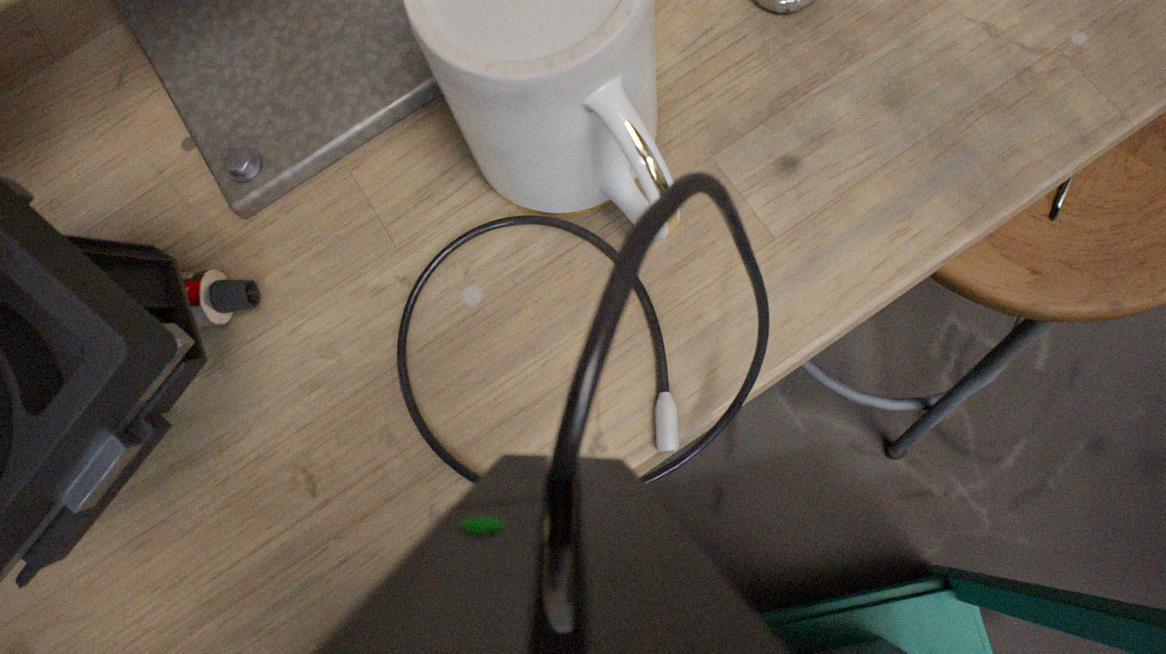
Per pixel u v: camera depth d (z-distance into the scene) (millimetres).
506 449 280
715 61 313
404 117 319
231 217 314
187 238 314
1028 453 1124
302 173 308
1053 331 1165
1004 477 1119
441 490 279
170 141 326
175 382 188
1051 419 1133
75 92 337
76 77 339
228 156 301
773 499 1141
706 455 1166
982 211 287
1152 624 565
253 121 311
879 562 1105
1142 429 1118
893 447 1106
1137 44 298
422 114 319
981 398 1150
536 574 62
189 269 310
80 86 337
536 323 291
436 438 284
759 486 1147
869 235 288
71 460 172
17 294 174
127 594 279
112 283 176
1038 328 669
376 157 315
